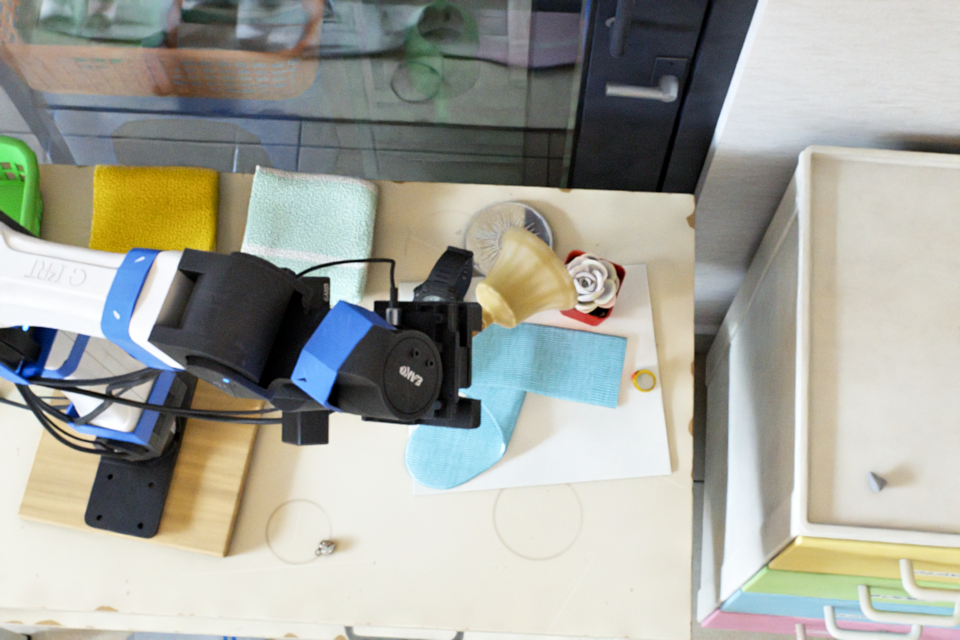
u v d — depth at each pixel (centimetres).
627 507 146.6
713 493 210.2
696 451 228.2
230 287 93.9
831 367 149.4
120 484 144.4
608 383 149.9
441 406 104.7
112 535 144.6
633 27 147.4
